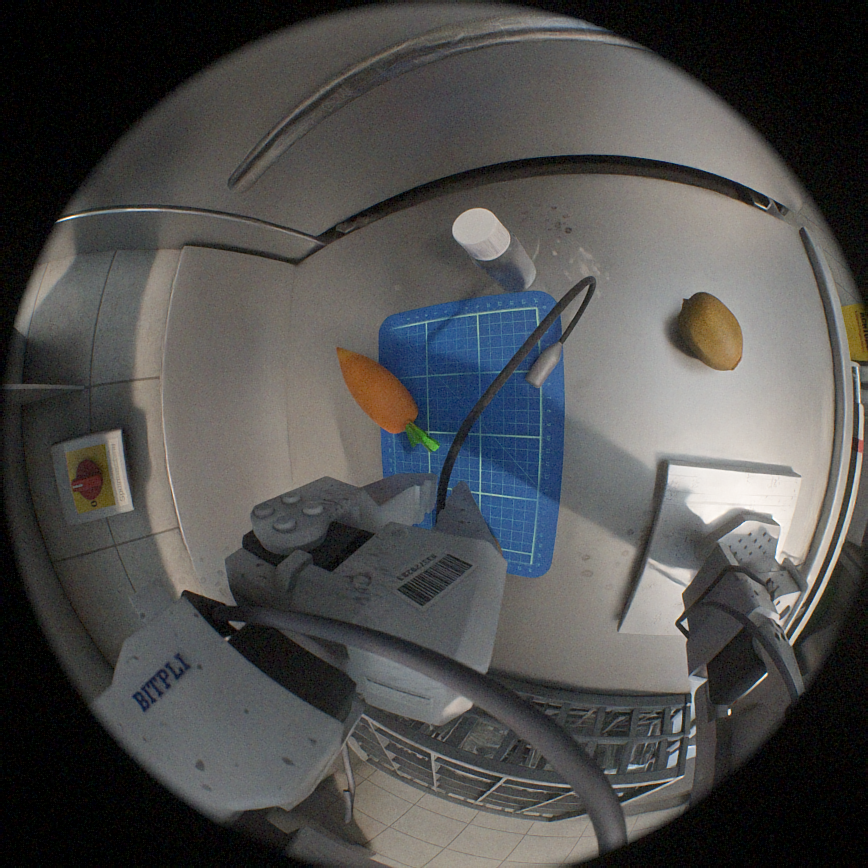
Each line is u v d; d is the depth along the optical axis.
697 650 0.070
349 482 0.336
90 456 0.113
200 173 0.090
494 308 0.217
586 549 0.207
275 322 0.350
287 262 0.349
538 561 0.226
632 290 0.162
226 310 0.276
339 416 0.329
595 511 0.201
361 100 0.080
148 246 0.140
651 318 0.159
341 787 0.334
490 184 0.196
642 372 0.170
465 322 0.231
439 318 0.243
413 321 0.256
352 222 0.286
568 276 0.185
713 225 0.099
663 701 0.144
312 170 0.158
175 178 0.073
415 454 0.275
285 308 0.359
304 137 0.108
